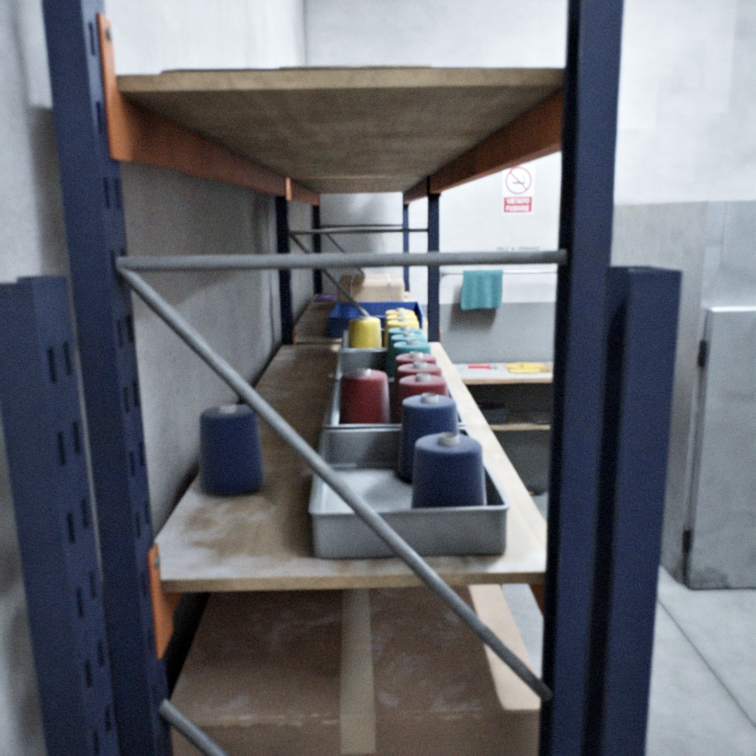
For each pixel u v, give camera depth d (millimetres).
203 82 791
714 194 4551
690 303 3492
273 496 1190
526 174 4505
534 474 4946
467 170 1579
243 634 1208
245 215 2087
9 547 692
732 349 3363
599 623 738
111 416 797
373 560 962
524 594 3623
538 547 991
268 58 2664
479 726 1016
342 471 1290
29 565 644
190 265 788
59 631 658
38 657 664
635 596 658
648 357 609
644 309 600
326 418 1389
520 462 4925
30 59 755
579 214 756
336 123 1090
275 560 967
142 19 1143
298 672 1104
